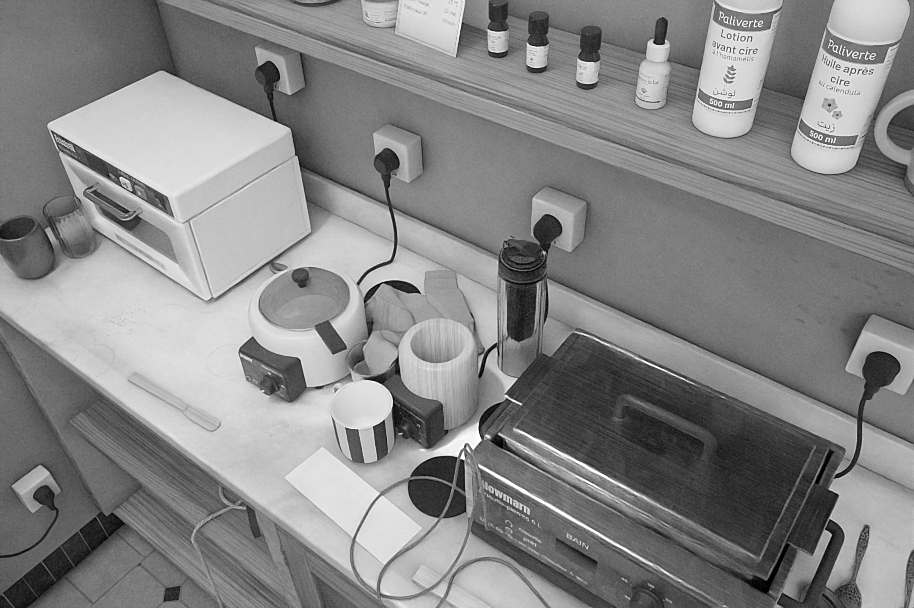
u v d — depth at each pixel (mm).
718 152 830
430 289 1408
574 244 1209
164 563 2023
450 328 1165
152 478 1655
